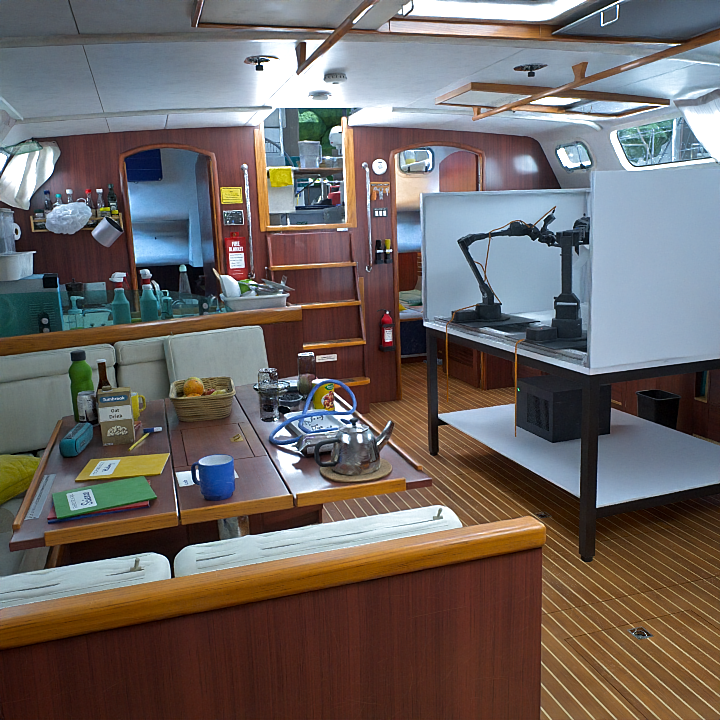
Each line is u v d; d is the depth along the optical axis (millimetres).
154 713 932
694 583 2592
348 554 985
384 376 5341
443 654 1051
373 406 5255
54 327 3114
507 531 1042
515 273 4143
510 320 3576
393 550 995
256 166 4783
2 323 3022
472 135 5213
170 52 2598
